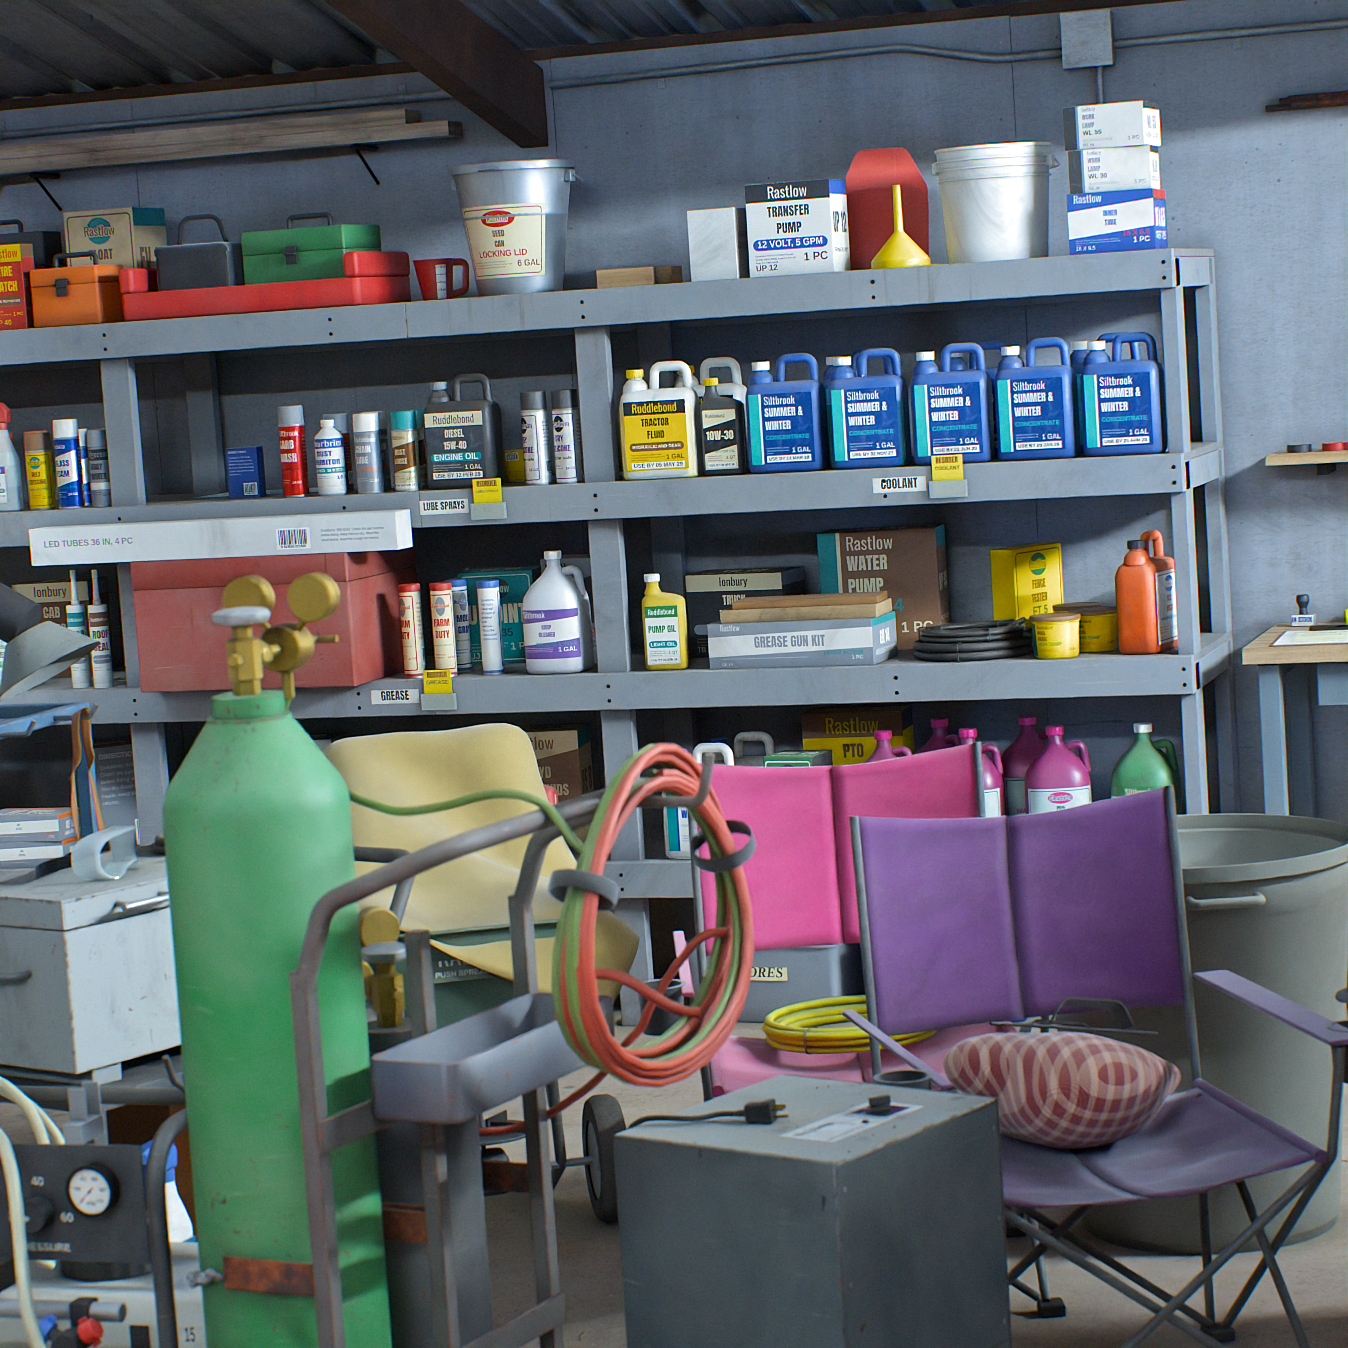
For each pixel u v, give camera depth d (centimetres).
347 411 899.4
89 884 524.4
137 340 850.1
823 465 801.9
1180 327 773.1
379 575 847.2
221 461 905.1
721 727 876.7
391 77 883.9
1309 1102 604.0
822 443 801.5
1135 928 553.8
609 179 868.2
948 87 837.3
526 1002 436.7
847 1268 443.6
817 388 800.0
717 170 858.8
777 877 626.8
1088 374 777.4
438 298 851.3
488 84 833.5
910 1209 454.9
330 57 889.9
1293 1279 585.6
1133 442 775.1
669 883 822.3
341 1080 408.0
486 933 628.8
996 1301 472.0
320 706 846.3
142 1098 488.9
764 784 626.8
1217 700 825.2
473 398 887.5
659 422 811.2
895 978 545.0
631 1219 464.0
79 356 855.8
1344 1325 557.9
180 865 405.2
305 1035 396.1
